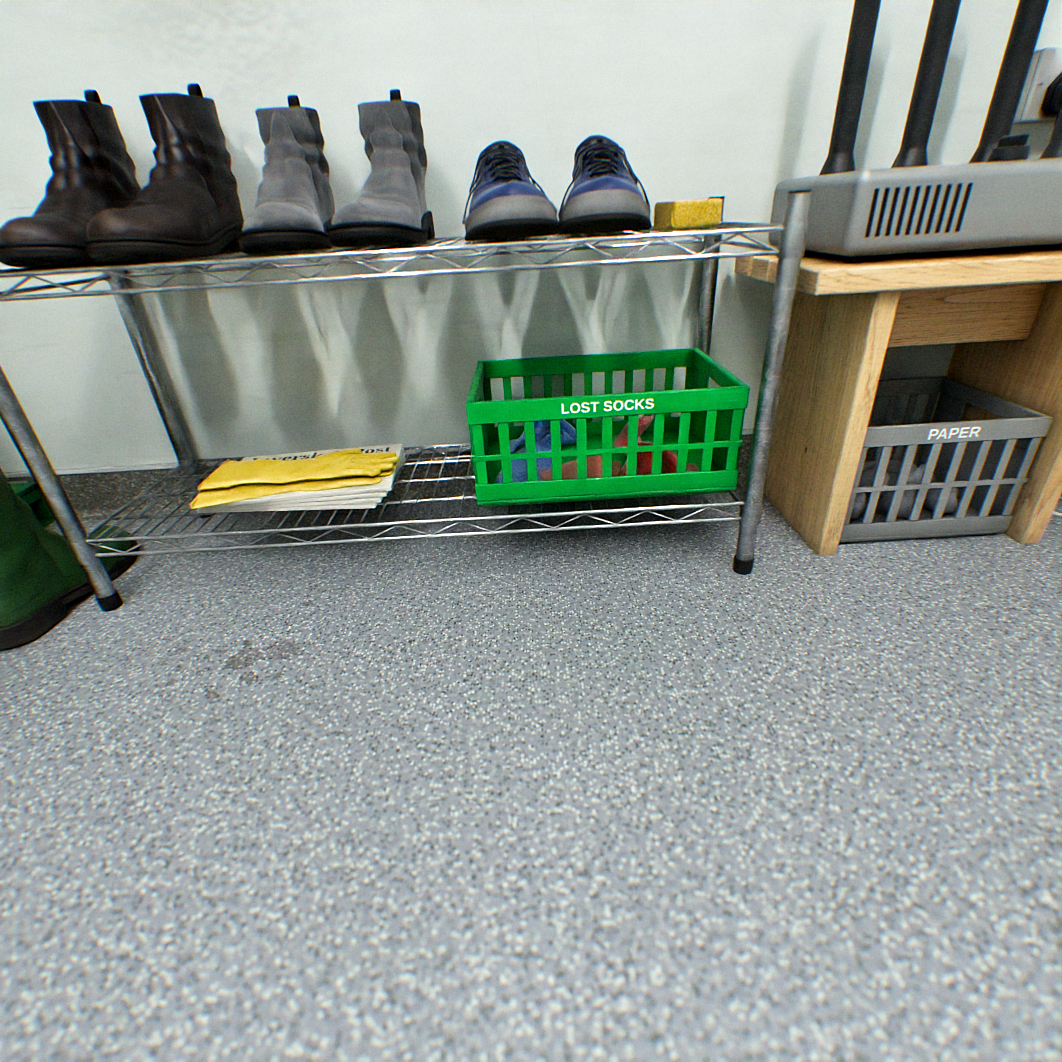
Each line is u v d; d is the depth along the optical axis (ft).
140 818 1.809
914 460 3.594
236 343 3.282
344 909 1.537
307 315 3.216
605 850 1.640
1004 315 2.736
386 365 3.365
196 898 1.583
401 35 2.627
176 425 3.396
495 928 1.476
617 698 2.145
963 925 1.426
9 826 1.809
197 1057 1.278
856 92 2.402
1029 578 2.660
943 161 2.926
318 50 2.646
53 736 2.128
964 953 1.374
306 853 1.680
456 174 2.901
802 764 1.854
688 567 2.890
